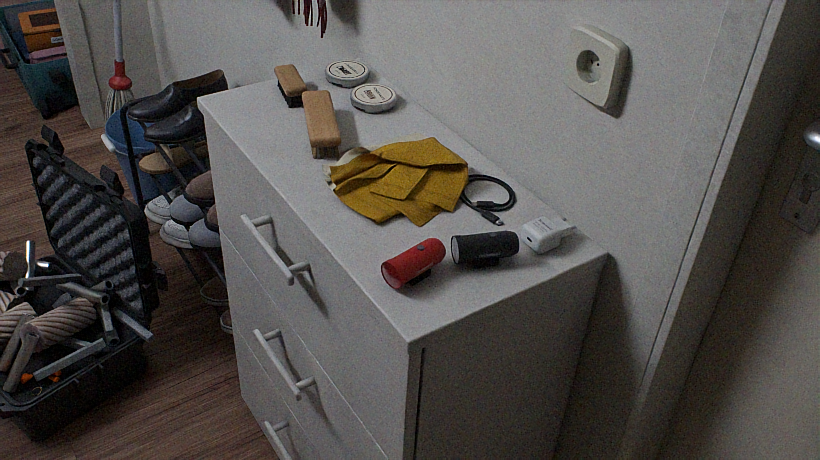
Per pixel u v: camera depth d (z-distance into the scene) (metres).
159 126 1.831
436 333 0.871
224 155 1.242
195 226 1.763
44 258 1.926
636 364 1.018
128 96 2.454
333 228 1.002
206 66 2.207
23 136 2.601
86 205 1.700
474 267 0.955
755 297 0.932
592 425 1.157
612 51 0.868
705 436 1.079
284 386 1.374
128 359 1.753
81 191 1.675
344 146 1.158
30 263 1.850
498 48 1.067
